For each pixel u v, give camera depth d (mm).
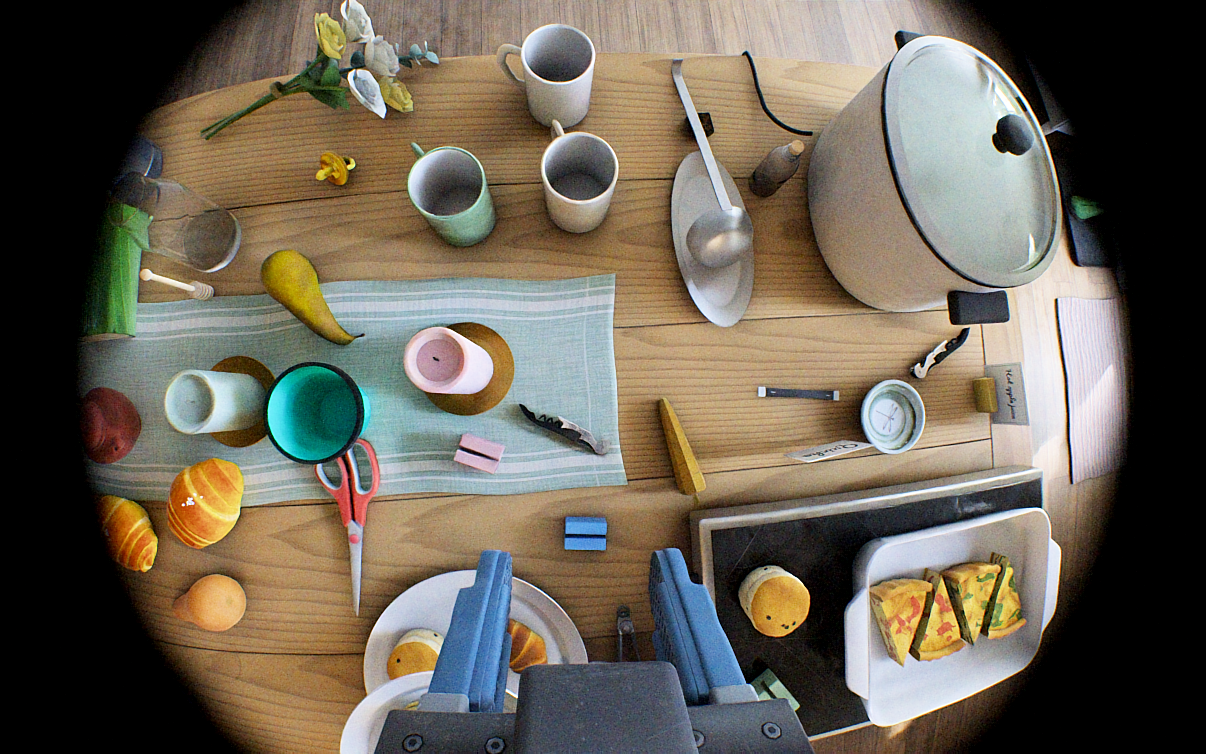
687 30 1402
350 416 530
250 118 540
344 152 549
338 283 539
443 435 541
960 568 498
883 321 599
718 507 566
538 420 550
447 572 533
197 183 530
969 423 604
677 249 566
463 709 106
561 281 563
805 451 557
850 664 454
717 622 141
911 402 581
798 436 580
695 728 95
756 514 511
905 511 520
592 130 579
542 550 545
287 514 520
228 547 510
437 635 514
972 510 529
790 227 595
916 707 468
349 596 521
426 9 1332
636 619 549
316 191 544
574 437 543
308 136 546
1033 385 1446
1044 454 1437
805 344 587
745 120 598
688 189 581
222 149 535
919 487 543
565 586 544
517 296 557
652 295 573
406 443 537
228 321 524
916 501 525
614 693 82
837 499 535
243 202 535
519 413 550
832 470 581
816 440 582
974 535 521
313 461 452
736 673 121
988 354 612
